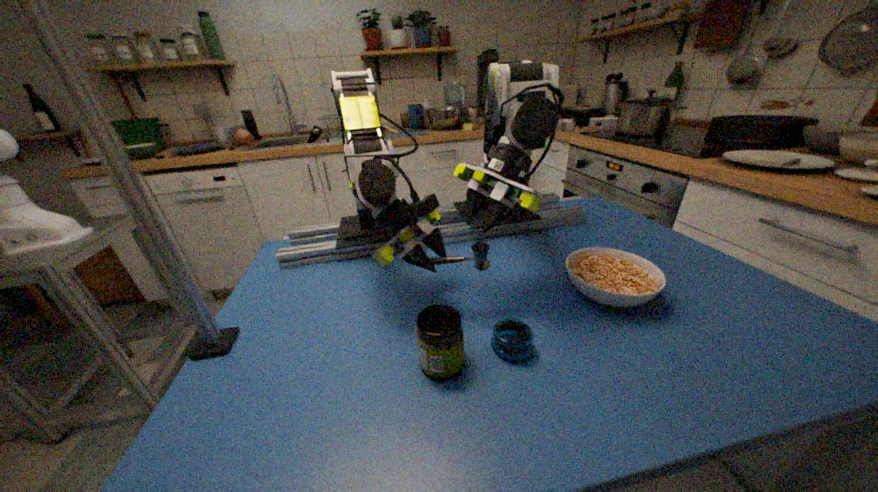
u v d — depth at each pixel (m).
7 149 0.905
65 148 1.866
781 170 0.738
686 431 0.361
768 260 0.727
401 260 0.762
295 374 0.472
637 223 0.861
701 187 0.857
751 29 1.155
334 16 1.811
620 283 0.540
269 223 1.707
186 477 0.352
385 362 0.481
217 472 0.354
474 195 0.513
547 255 0.738
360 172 0.446
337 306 0.615
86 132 0.358
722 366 0.436
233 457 0.368
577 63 2.135
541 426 0.377
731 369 0.431
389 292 0.645
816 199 0.617
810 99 1.026
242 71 1.846
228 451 0.375
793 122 1.032
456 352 0.424
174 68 1.722
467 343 0.505
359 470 0.347
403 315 0.577
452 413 0.399
